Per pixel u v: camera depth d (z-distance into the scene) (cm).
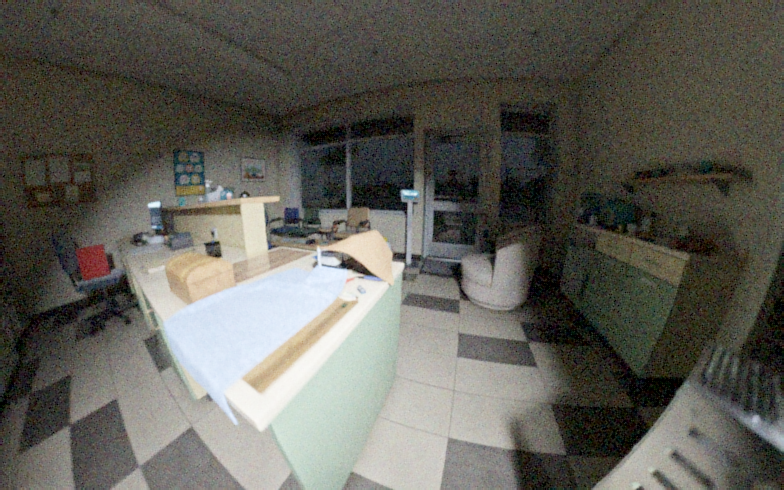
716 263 37.6
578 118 201.2
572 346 116.9
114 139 146.2
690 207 62.6
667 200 82.2
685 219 67.0
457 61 218.4
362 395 65.8
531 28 132.3
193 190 267.5
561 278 211.5
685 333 49.5
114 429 45.8
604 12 79.9
